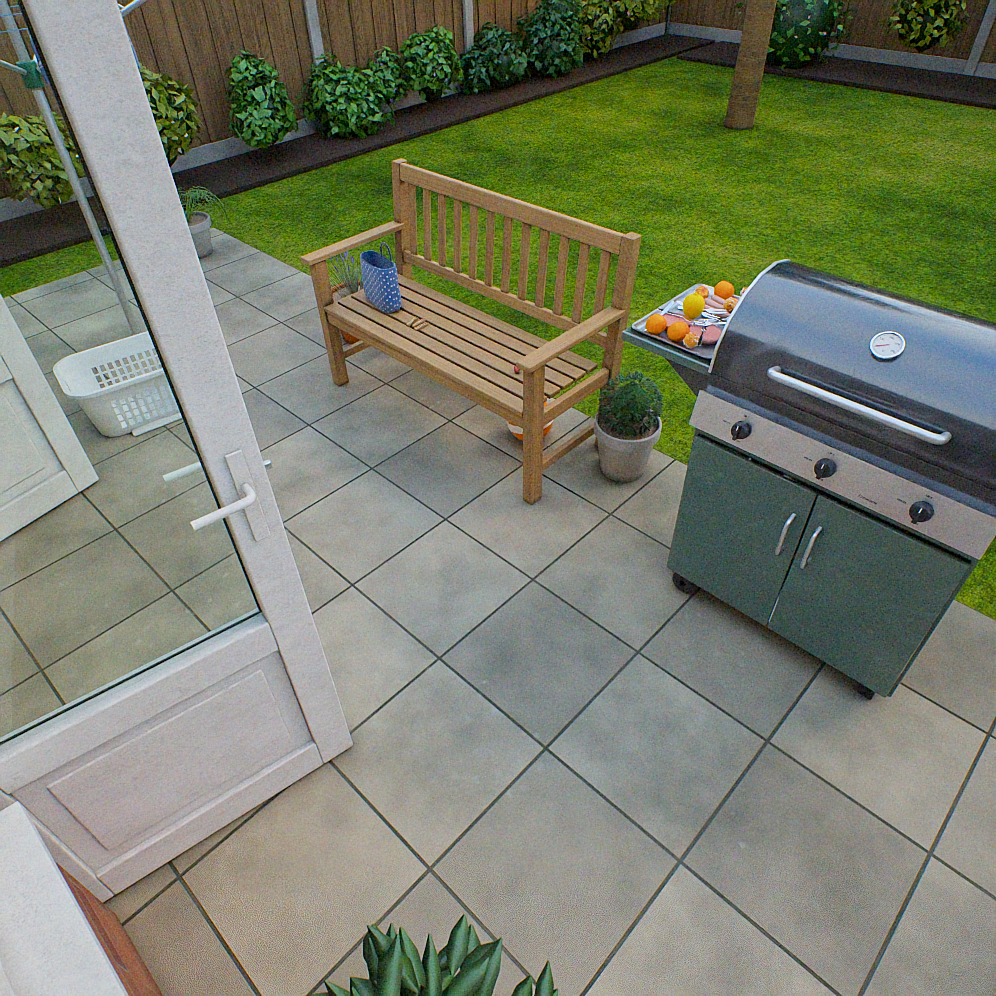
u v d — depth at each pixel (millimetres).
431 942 731
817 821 1872
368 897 1760
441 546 2635
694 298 2058
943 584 1715
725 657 2252
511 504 2794
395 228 3225
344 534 2692
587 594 2452
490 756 2025
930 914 1705
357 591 2485
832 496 1886
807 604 2050
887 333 1635
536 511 2762
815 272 1848
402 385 3427
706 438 2093
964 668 2203
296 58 6038
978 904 1719
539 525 2705
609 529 2681
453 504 2801
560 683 2195
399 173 3112
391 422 3209
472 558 2587
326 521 2747
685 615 2377
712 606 2402
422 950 1673
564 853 1827
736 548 2135
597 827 1873
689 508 2188
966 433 1534
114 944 1505
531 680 2206
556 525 2703
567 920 1713
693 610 2391
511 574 2527
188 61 5454
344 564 2580
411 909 1738
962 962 1632
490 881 1781
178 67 5424
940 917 1700
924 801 1904
